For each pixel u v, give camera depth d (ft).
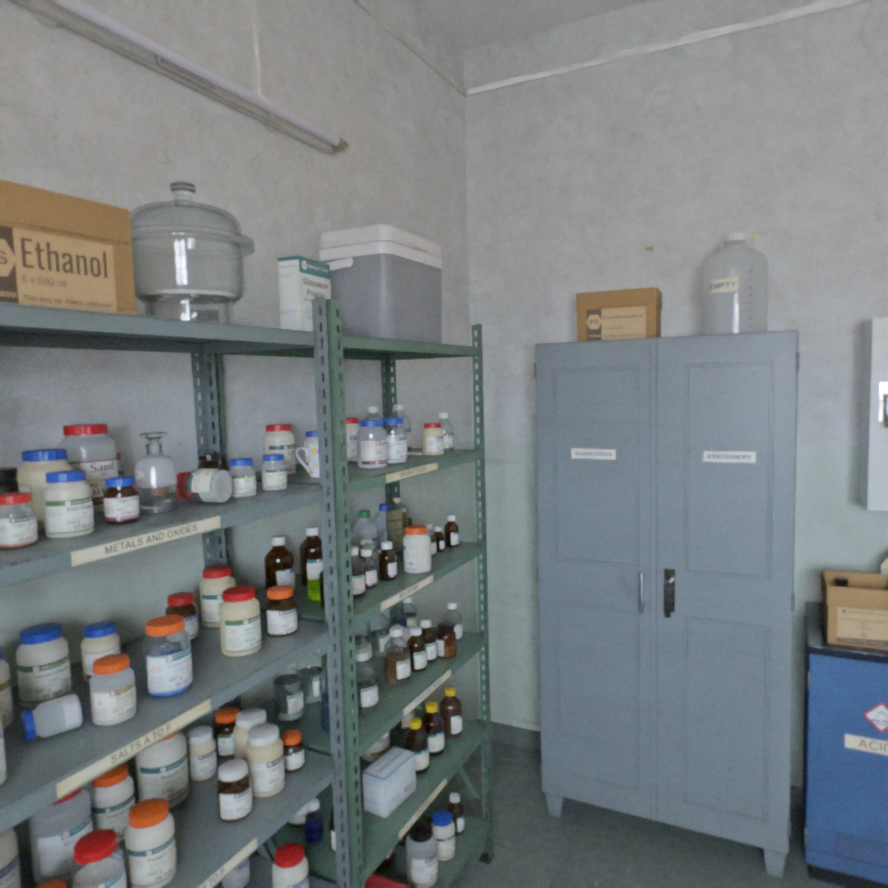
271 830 4.715
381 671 7.142
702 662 7.954
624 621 8.325
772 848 7.793
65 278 3.628
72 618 4.756
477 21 9.410
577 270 9.769
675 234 9.136
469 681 10.798
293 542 6.881
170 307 5.468
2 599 4.329
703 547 7.832
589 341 8.277
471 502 10.760
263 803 4.916
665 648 8.132
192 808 4.879
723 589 7.776
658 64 9.038
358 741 5.646
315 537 7.202
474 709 10.990
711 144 8.840
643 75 9.134
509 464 10.513
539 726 10.689
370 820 6.443
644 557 8.145
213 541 5.892
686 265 9.109
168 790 4.854
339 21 7.440
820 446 8.596
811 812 7.604
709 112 8.817
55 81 4.587
